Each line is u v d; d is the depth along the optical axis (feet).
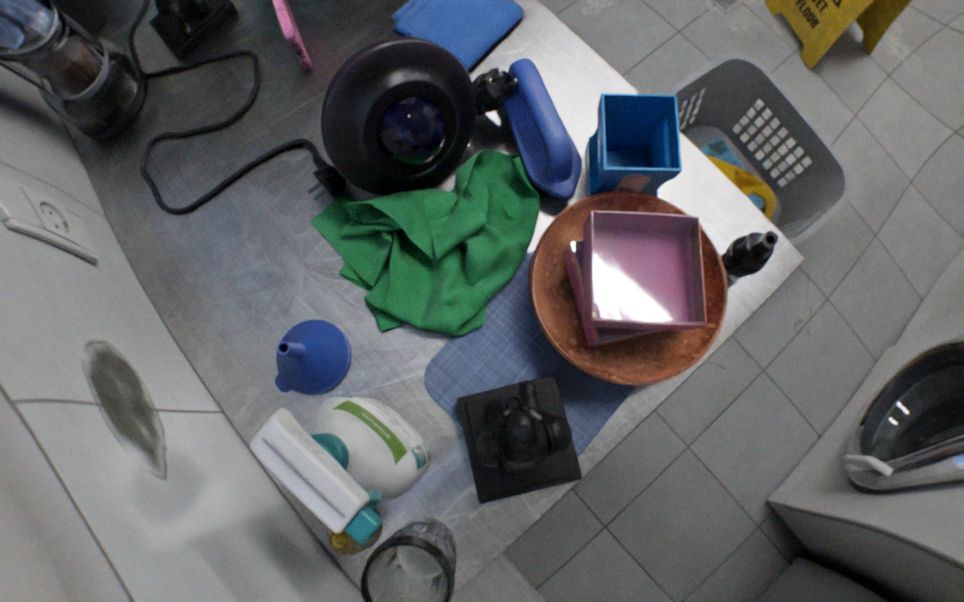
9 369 0.961
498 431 1.368
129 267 1.984
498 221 2.001
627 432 1.842
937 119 5.370
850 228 5.073
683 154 2.070
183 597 0.937
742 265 1.785
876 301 4.902
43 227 1.382
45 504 0.869
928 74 5.505
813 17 5.121
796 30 5.423
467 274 1.937
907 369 3.745
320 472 0.986
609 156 2.060
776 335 4.849
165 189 2.067
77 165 2.037
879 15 5.117
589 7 5.656
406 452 1.475
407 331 1.929
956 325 3.959
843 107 5.387
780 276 1.957
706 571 4.394
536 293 1.778
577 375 1.881
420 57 1.694
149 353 1.667
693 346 1.762
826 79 5.467
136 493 1.067
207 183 2.069
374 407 1.576
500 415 1.420
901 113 5.388
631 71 5.472
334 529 0.959
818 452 4.374
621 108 1.813
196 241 2.016
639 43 5.548
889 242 5.037
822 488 3.788
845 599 3.314
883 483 2.980
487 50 2.154
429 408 1.868
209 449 1.588
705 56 5.511
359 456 1.281
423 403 1.872
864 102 5.411
